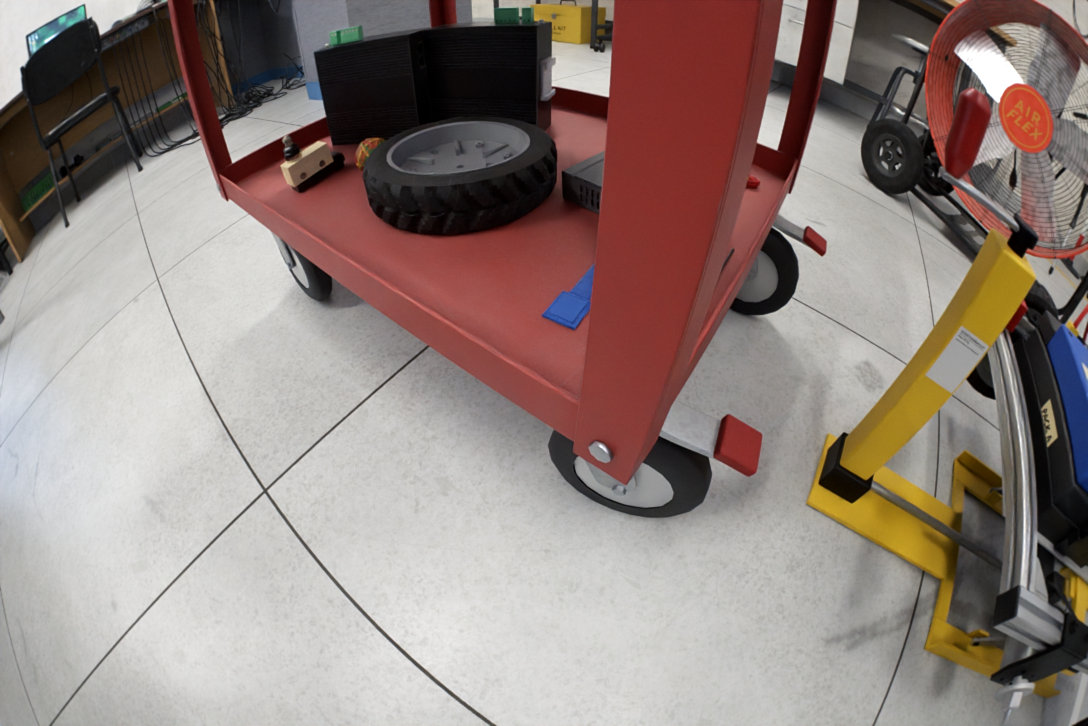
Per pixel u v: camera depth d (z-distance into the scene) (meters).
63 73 0.590
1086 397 0.094
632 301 0.121
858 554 0.291
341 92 0.420
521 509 0.347
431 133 0.372
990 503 0.279
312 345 0.473
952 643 0.190
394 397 0.424
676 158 0.086
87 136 1.185
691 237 0.096
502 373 0.205
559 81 1.280
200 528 0.307
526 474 0.370
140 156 1.385
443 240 0.313
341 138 0.468
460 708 0.232
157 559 0.273
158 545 0.284
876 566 0.279
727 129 0.074
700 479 0.261
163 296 0.554
